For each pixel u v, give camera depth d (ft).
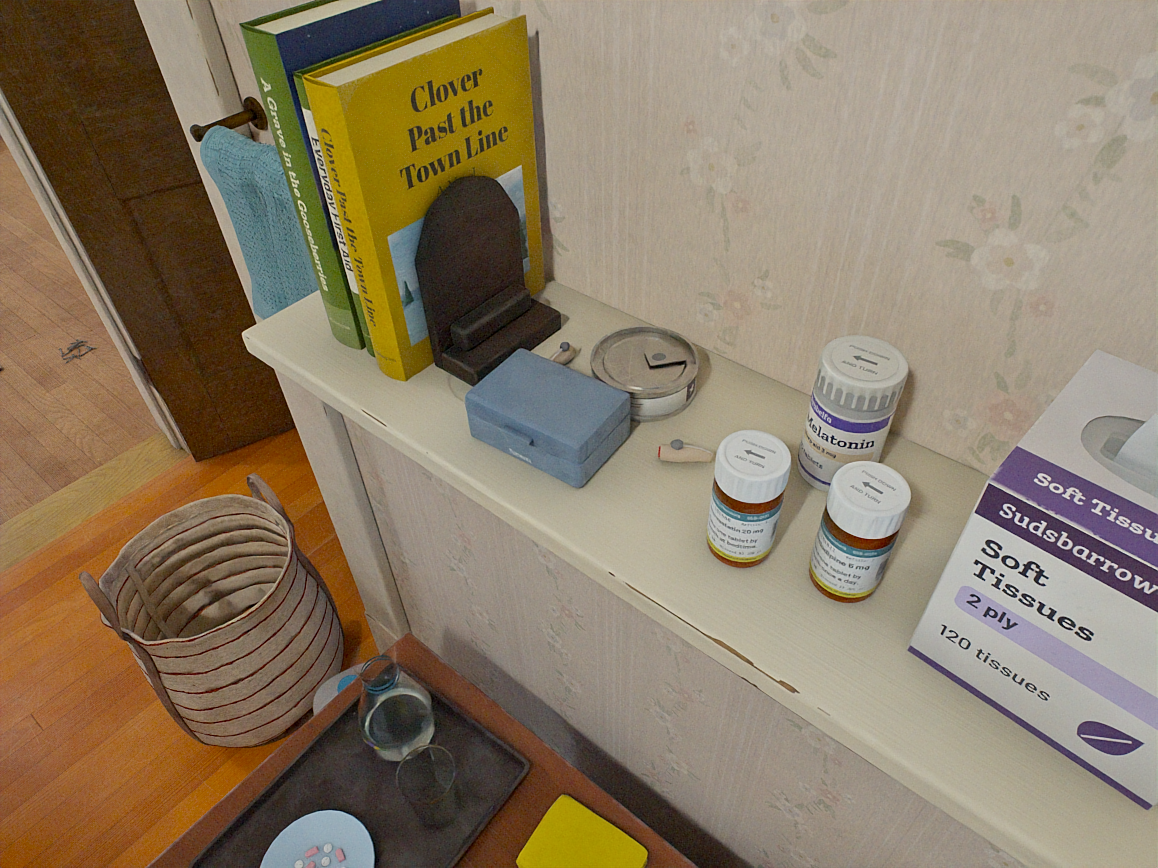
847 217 1.466
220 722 4.653
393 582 4.494
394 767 3.323
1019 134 1.207
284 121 1.535
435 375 1.831
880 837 2.630
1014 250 1.306
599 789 3.256
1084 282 1.264
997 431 1.512
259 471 6.877
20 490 6.785
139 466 6.933
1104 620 0.997
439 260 1.679
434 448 1.660
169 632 5.204
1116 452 1.093
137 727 5.227
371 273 1.624
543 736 4.354
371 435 3.543
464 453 1.647
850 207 1.451
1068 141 1.170
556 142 1.832
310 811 3.203
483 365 1.772
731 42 1.422
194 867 3.024
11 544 6.341
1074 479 1.010
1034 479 1.012
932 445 1.626
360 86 1.396
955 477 1.566
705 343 1.883
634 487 1.568
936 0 1.179
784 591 1.385
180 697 4.510
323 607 4.985
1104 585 0.971
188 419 6.623
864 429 1.410
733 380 1.793
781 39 1.361
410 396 1.780
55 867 4.623
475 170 1.700
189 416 6.610
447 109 1.569
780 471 1.267
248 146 2.332
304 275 2.478
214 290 6.080
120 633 4.081
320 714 3.517
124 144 5.190
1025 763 1.161
